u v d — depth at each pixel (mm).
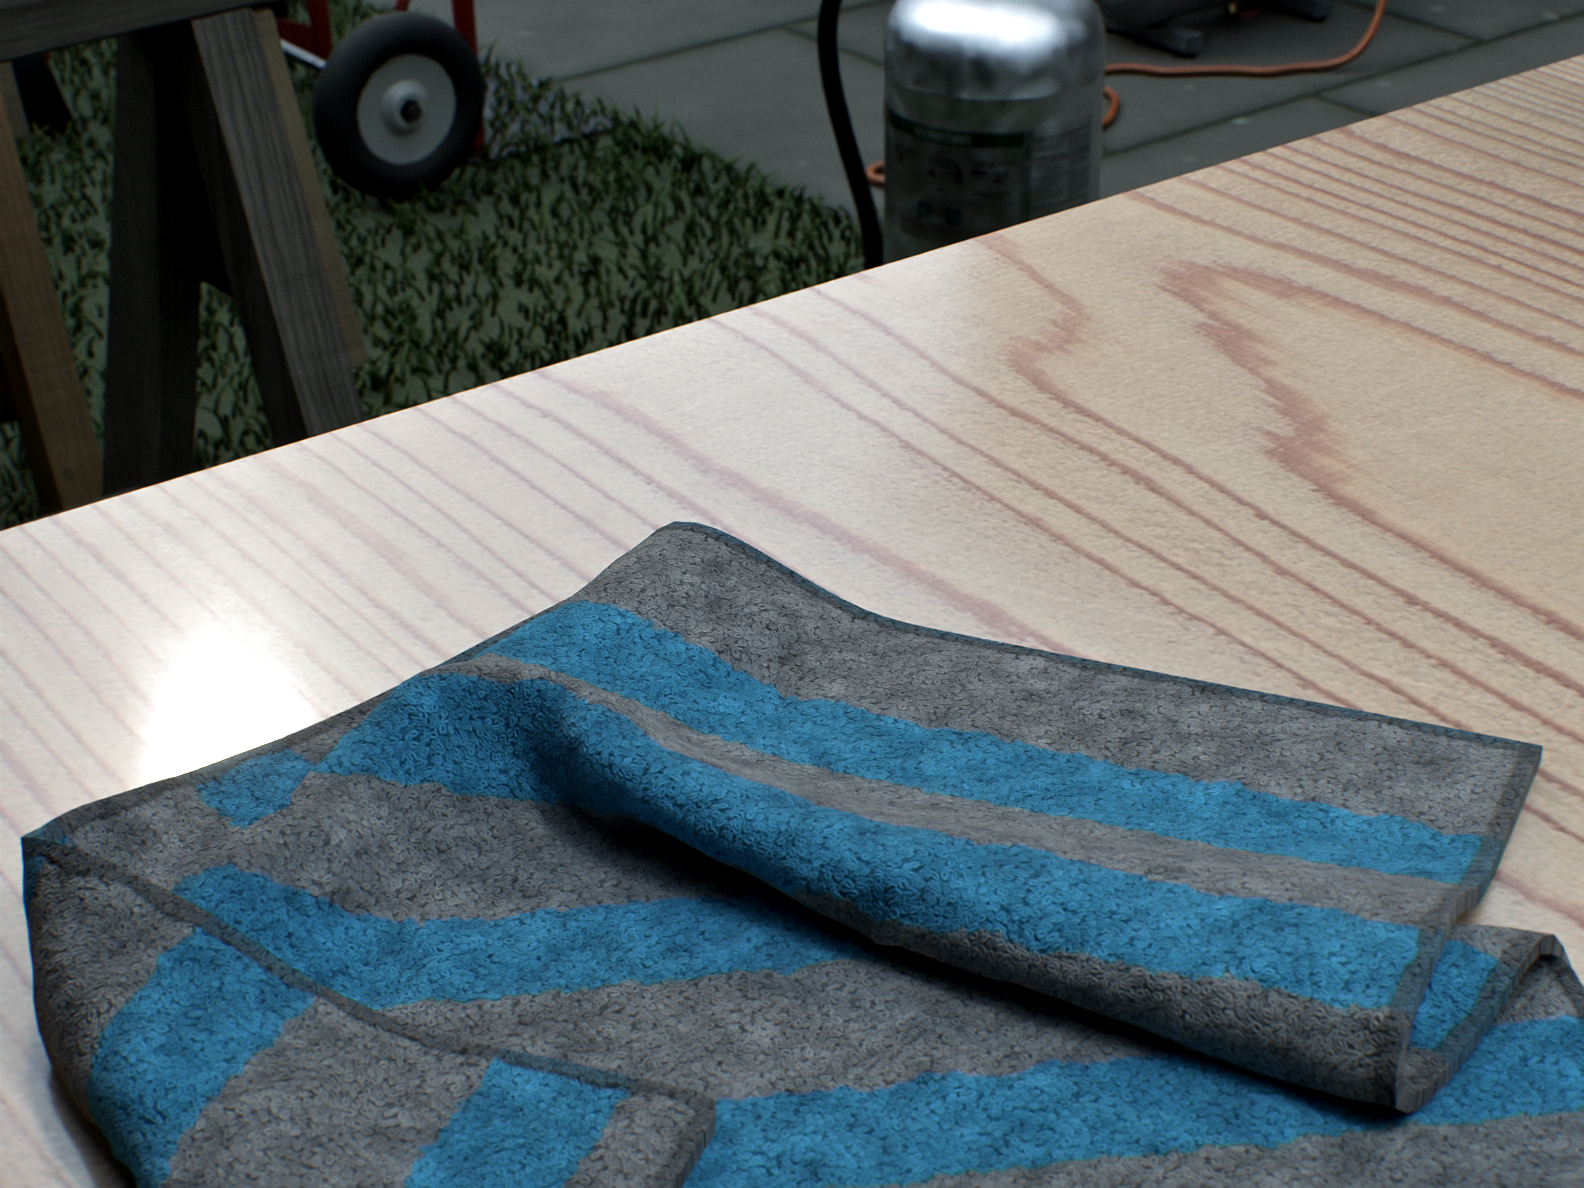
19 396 2055
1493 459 765
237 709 664
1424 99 3177
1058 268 895
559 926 576
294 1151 501
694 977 559
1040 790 616
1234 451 774
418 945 571
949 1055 535
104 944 541
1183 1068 530
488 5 3597
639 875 591
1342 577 708
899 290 883
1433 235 912
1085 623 691
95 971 536
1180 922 543
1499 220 922
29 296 2024
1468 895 561
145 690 674
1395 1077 507
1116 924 543
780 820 573
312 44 3289
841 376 825
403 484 769
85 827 592
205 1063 517
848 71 3321
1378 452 771
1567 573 707
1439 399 801
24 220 2019
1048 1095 524
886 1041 539
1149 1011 530
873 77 3298
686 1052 538
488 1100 520
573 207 2918
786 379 825
